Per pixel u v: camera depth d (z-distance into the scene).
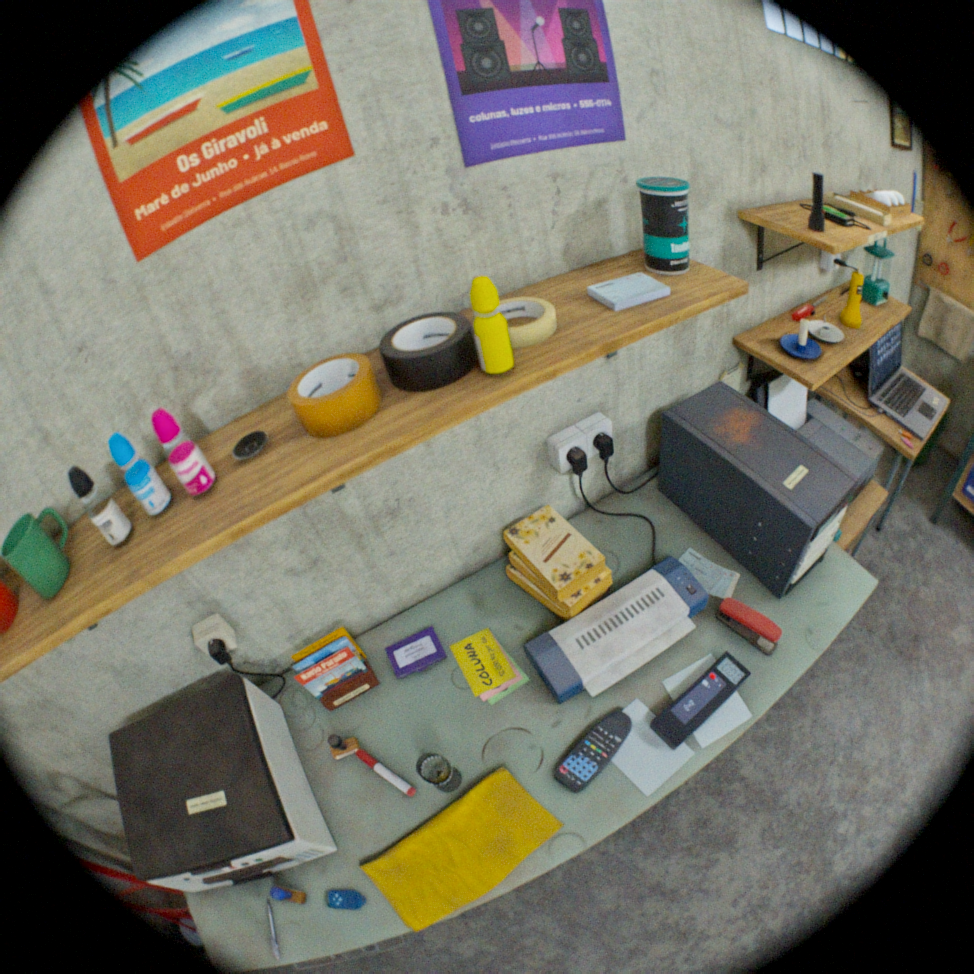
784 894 0.871
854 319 1.043
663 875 1.053
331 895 0.607
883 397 1.226
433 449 0.855
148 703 0.832
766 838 1.038
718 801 1.181
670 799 1.230
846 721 1.215
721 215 0.856
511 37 0.484
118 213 0.399
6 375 0.403
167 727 0.708
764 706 0.738
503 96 0.544
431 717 0.862
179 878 0.520
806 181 0.914
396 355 0.562
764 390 1.192
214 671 0.882
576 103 0.591
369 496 0.843
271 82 0.401
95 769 0.845
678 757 0.717
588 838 0.651
